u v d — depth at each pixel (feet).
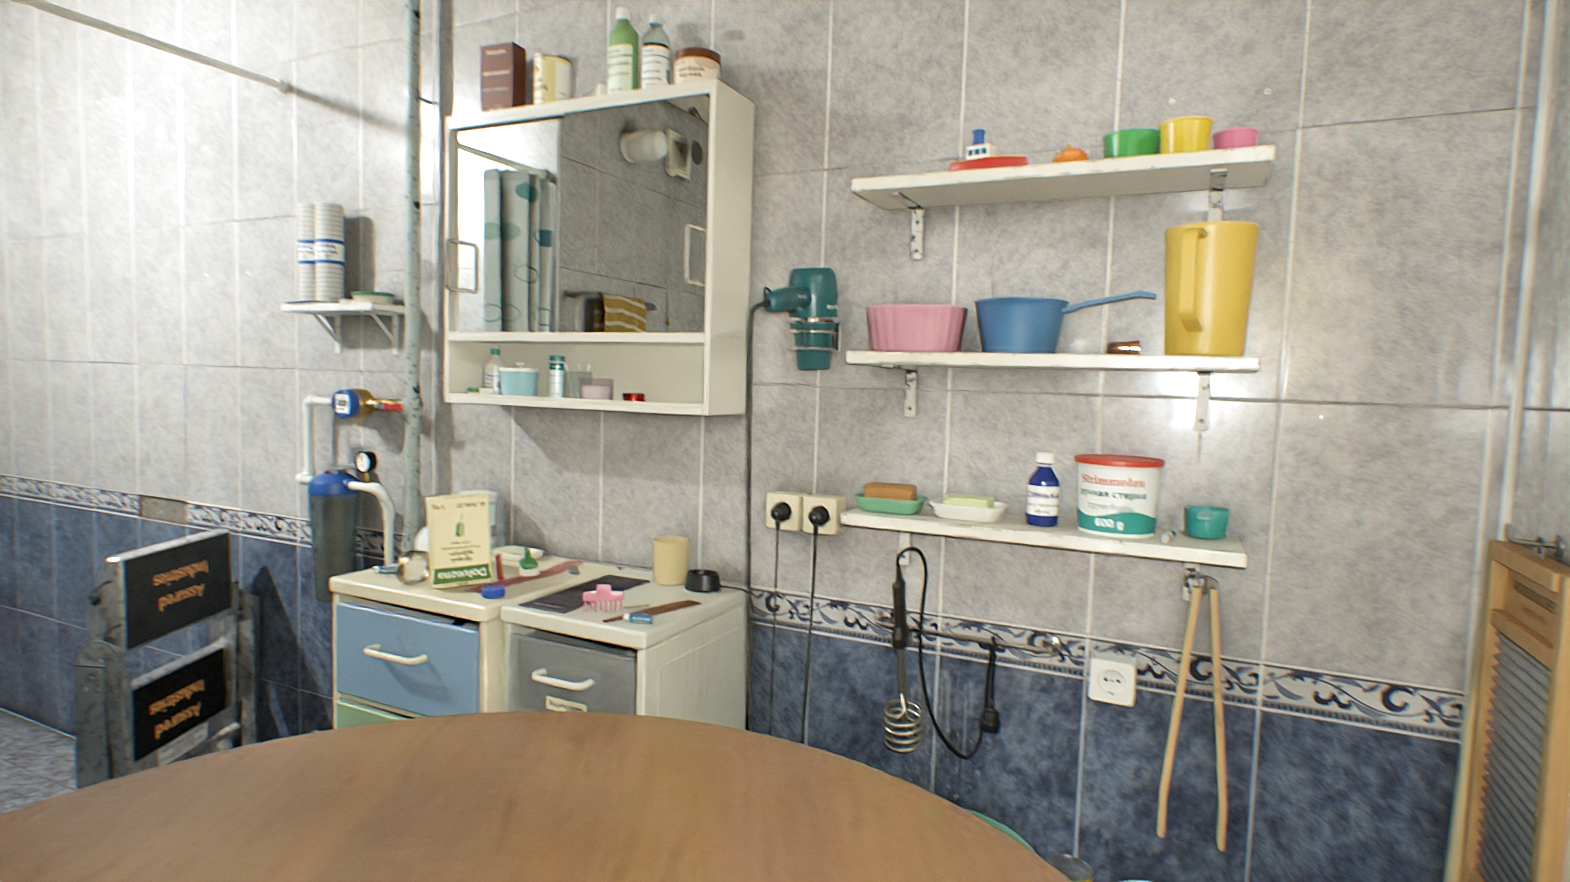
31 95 9.161
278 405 7.598
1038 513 4.397
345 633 5.373
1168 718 4.503
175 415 8.292
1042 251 4.668
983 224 4.801
